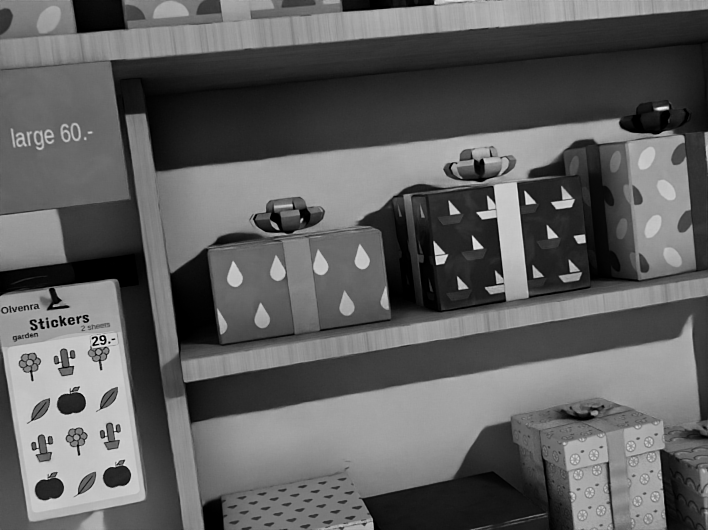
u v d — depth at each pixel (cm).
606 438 79.9
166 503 85.7
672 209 79.9
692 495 84.1
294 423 88.1
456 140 90.4
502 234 76.5
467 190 75.7
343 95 87.5
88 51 61.0
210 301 85.6
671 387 97.5
